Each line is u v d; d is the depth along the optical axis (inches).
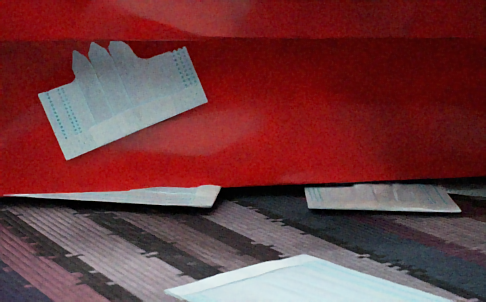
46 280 19.33
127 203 25.64
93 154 25.03
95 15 22.46
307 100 26.02
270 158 26.11
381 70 26.32
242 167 25.99
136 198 24.82
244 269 19.97
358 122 26.47
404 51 26.36
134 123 24.85
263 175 26.17
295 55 25.70
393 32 24.33
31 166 24.74
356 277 19.90
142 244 21.96
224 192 27.14
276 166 26.20
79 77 24.51
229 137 25.75
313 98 26.05
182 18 22.95
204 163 25.74
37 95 24.42
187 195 25.17
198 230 23.22
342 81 26.14
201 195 25.11
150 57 24.86
